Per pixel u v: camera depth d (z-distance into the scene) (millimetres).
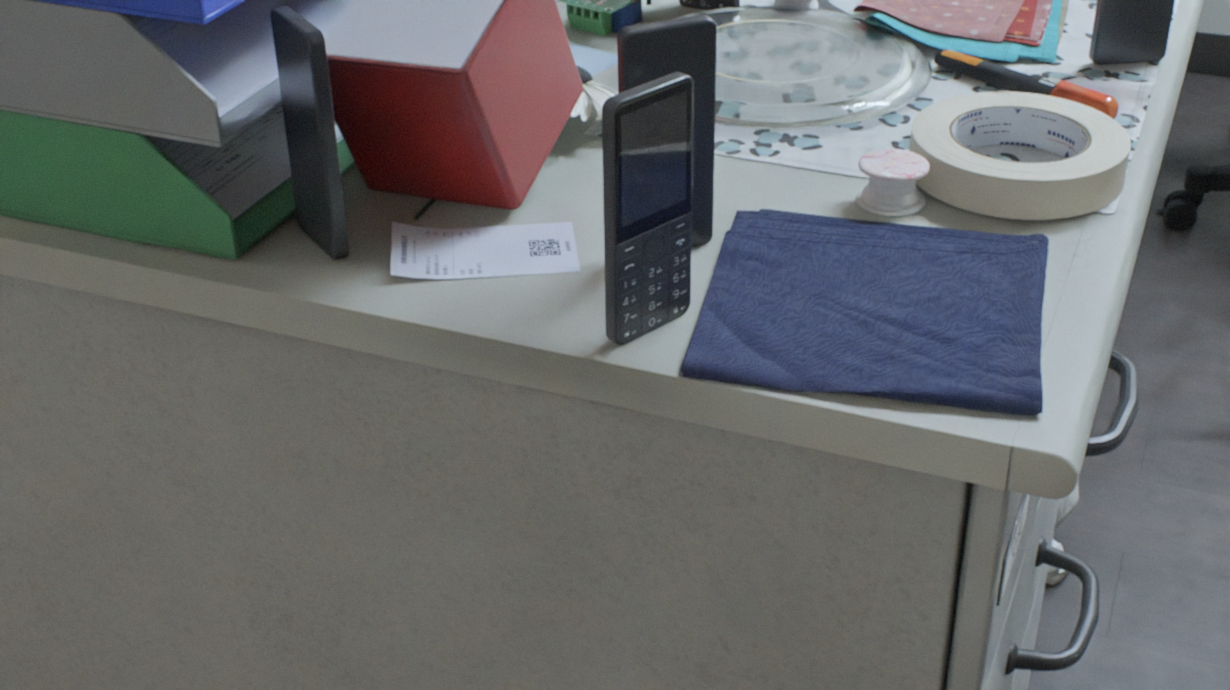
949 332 782
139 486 983
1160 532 1826
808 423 743
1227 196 2550
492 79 845
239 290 839
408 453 881
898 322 790
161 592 1028
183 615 1031
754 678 866
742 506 809
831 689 849
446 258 859
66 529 1033
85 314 924
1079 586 1747
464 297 825
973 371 751
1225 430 1997
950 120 944
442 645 950
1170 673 1631
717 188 931
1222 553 1793
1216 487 1897
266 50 921
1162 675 1628
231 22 961
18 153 875
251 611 1003
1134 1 1058
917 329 784
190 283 850
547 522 867
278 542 960
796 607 829
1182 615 1705
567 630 903
